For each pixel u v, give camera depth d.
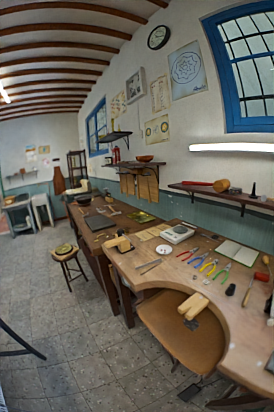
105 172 2.207
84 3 0.351
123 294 0.861
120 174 1.646
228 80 0.514
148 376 0.566
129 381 0.527
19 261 1.878
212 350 0.310
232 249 0.619
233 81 0.494
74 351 0.743
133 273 0.567
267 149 0.426
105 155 2.077
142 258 0.662
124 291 0.859
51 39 0.714
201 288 0.447
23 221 3.111
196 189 0.734
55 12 0.362
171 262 0.615
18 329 0.788
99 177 2.513
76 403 0.277
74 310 1.182
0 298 1.078
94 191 2.582
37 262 1.915
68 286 1.394
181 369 0.588
